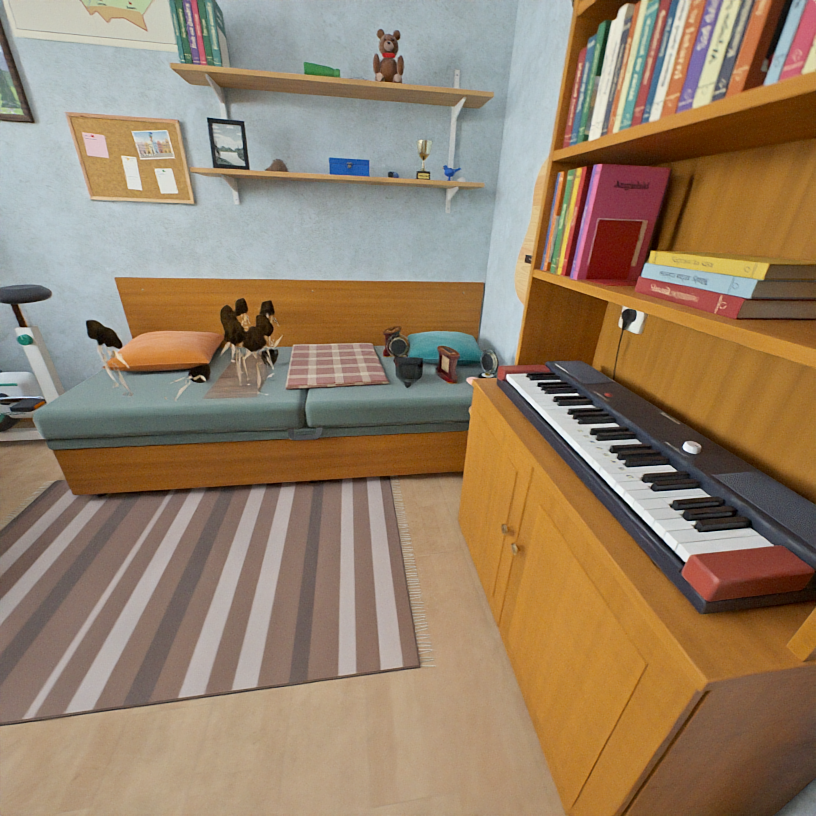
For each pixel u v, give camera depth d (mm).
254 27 1600
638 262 911
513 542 910
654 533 592
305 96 1725
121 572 1290
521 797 824
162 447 1525
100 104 1636
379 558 1381
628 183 828
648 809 611
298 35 1631
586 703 665
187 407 1464
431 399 1606
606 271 904
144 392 1559
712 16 553
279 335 2164
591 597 640
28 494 1630
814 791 677
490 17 1698
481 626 1169
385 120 1809
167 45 1583
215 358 1947
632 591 540
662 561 553
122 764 850
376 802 809
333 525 1520
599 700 628
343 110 1768
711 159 814
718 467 670
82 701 951
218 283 1998
